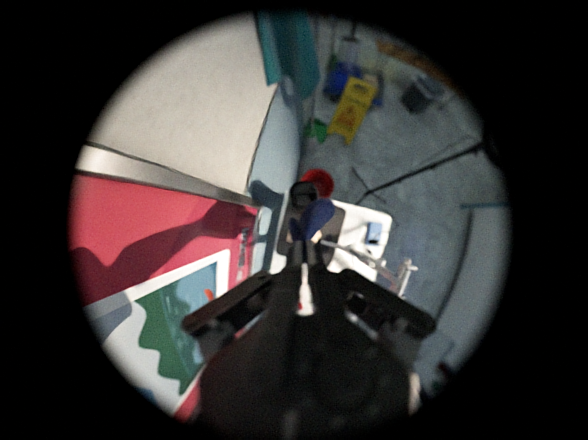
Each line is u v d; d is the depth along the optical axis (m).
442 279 1.086
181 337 0.125
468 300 0.716
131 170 0.052
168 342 0.100
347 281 0.065
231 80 0.117
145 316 0.076
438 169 0.991
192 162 0.124
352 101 0.698
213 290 0.215
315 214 0.138
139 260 0.077
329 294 0.053
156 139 0.071
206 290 0.192
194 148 0.119
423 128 0.958
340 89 0.909
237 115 0.169
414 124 0.975
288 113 0.419
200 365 0.159
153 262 0.093
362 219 0.492
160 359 0.079
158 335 0.087
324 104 1.109
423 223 1.090
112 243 0.051
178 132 0.090
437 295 1.108
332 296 0.052
